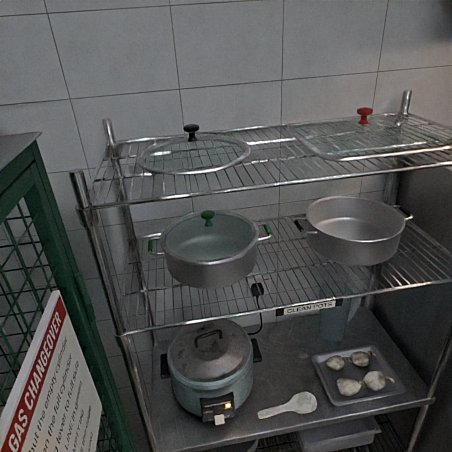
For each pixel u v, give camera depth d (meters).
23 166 0.483
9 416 0.372
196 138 0.808
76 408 0.559
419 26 0.992
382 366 1.230
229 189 0.655
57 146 0.993
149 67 0.933
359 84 1.045
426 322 1.155
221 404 1.033
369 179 1.211
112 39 0.888
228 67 0.964
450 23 1.002
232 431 1.072
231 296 1.368
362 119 0.852
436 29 1.004
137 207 1.123
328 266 1.374
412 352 1.253
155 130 1.015
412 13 0.973
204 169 0.716
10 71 0.886
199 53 0.936
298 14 0.928
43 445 0.435
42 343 0.468
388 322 1.385
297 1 0.913
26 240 1.116
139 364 1.467
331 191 1.210
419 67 1.049
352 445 1.336
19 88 0.908
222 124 1.038
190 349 1.102
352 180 1.202
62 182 1.045
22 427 0.392
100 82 0.931
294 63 0.987
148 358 1.459
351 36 0.976
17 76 0.894
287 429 1.075
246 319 1.441
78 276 0.629
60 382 0.510
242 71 0.975
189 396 1.055
